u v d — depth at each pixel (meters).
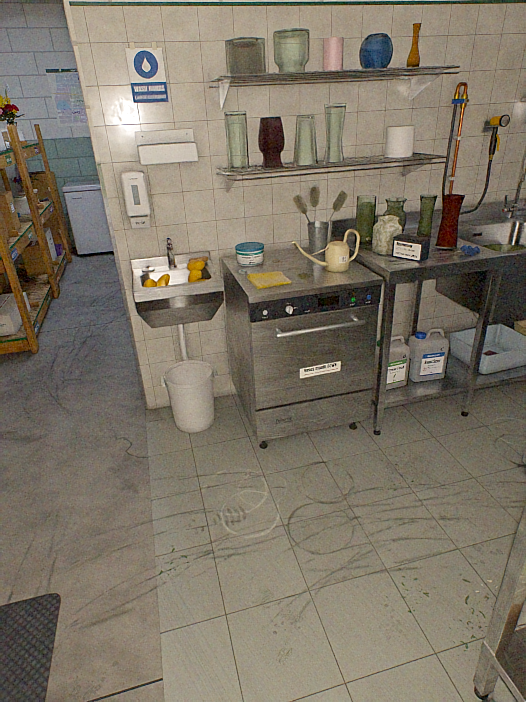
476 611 1.523
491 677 1.243
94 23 1.823
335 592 1.604
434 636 1.458
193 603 1.593
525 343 2.561
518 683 1.131
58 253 5.312
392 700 1.308
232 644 1.465
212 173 2.182
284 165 2.251
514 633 1.236
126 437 2.441
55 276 4.478
